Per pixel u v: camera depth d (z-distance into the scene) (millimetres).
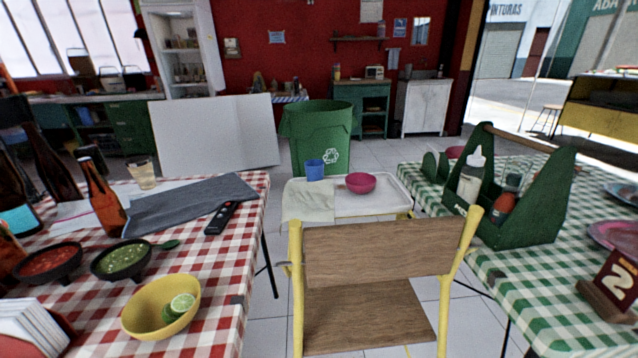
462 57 3315
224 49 3297
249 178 994
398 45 3538
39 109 3043
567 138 3607
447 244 427
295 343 527
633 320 418
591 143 3392
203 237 673
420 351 1081
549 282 512
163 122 2353
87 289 526
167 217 751
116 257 543
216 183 956
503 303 511
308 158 2143
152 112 2321
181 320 410
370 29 3415
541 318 443
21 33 3108
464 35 3237
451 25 3378
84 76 3117
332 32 3388
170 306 448
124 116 3107
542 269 543
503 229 563
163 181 991
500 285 518
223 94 3251
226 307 481
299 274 436
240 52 3392
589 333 416
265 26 3284
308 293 691
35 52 3213
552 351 412
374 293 685
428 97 3516
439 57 3644
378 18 3364
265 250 1167
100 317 468
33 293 520
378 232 400
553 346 409
